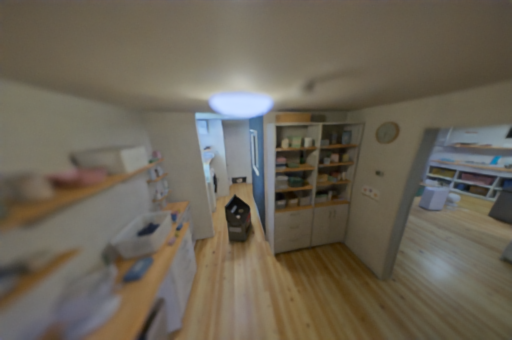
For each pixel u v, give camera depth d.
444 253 2.653
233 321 1.729
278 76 0.668
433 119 1.492
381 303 1.910
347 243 2.704
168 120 2.228
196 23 0.343
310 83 0.771
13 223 0.726
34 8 0.361
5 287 0.813
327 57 0.506
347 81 0.786
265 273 2.231
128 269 1.418
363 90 1.011
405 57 0.557
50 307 1.106
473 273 2.363
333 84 0.827
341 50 0.467
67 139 1.227
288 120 1.922
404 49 0.498
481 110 1.263
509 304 2.048
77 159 1.233
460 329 1.772
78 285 1.015
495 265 2.517
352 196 2.484
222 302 1.899
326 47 0.444
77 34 0.426
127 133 1.823
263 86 0.824
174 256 1.542
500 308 1.997
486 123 1.246
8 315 0.961
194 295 1.988
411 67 0.661
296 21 0.336
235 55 0.476
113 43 0.446
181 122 2.270
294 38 0.394
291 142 2.098
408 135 1.675
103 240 1.425
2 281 0.805
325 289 2.027
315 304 1.869
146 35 0.396
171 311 1.612
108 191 1.499
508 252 2.545
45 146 1.108
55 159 1.146
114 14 0.340
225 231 3.118
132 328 1.035
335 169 2.705
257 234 3.014
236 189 5.201
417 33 0.423
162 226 1.662
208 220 2.855
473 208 4.002
